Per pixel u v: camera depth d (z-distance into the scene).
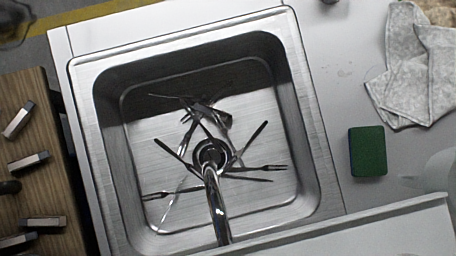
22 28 2.250
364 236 0.792
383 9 1.365
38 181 1.373
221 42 1.376
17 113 1.343
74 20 2.251
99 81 1.383
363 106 1.358
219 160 1.581
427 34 1.310
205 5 1.366
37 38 2.249
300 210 1.439
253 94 1.590
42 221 1.334
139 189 1.580
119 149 1.480
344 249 0.791
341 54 1.362
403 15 1.323
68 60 1.362
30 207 1.372
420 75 1.332
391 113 1.347
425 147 1.355
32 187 1.373
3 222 1.371
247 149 1.585
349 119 1.357
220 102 1.589
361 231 0.792
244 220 1.507
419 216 0.792
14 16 2.250
